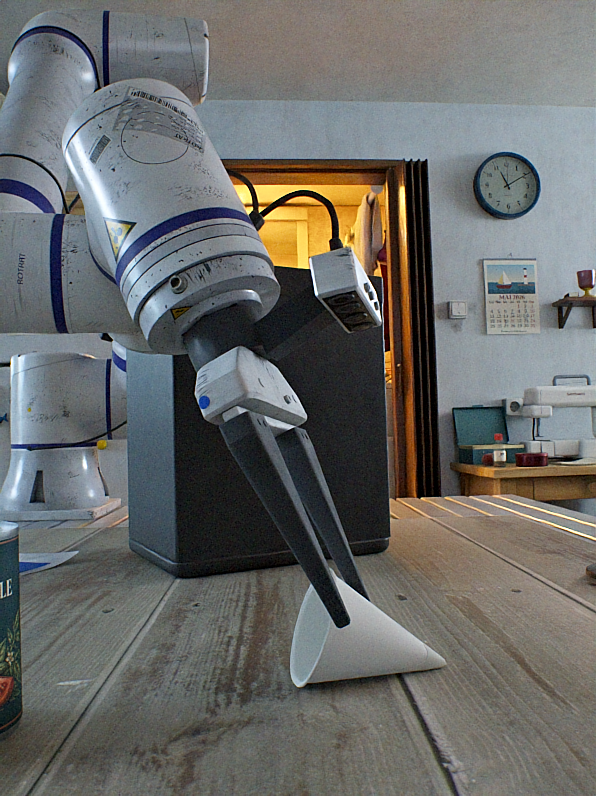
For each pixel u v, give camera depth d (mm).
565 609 516
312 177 2527
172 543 669
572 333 2521
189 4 1901
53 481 1168
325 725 326
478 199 2506
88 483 1205
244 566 691
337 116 2508
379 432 784
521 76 2347
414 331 2364
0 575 316
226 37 2075
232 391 355
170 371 676
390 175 2461
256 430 351
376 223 2744
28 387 1186
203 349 406
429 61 2243
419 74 2328
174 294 392
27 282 504
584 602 533
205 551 674
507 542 820
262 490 353
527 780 267
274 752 299
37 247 505
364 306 399
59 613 544
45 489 1159
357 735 314
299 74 2313
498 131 2549
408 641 387
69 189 2422
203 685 383
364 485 769
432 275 2343
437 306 2490
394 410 2429
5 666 316
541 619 492
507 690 361
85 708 352
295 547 353
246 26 2019
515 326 2499
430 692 363
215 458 686
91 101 427
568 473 2024
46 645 460
